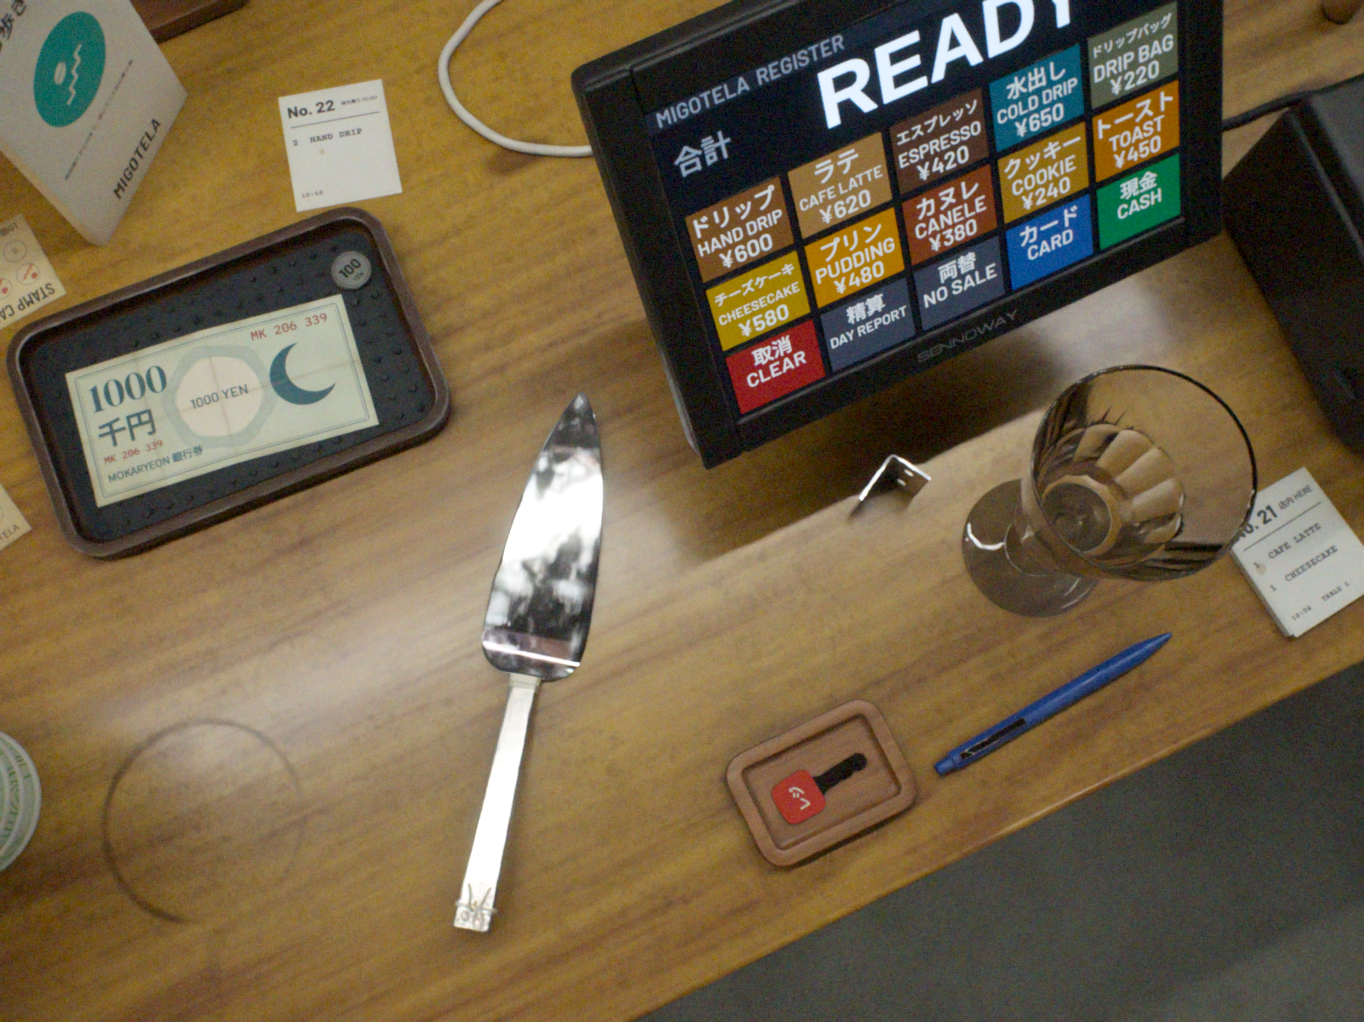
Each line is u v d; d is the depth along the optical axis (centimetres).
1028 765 70.9
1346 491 73.8
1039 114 57.4
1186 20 57.3
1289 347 75.5
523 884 69.7
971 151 57.3
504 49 79.1
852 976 154.9
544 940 69.1
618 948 69.0
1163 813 158.5
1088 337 75.6
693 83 51.4
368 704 71.5
